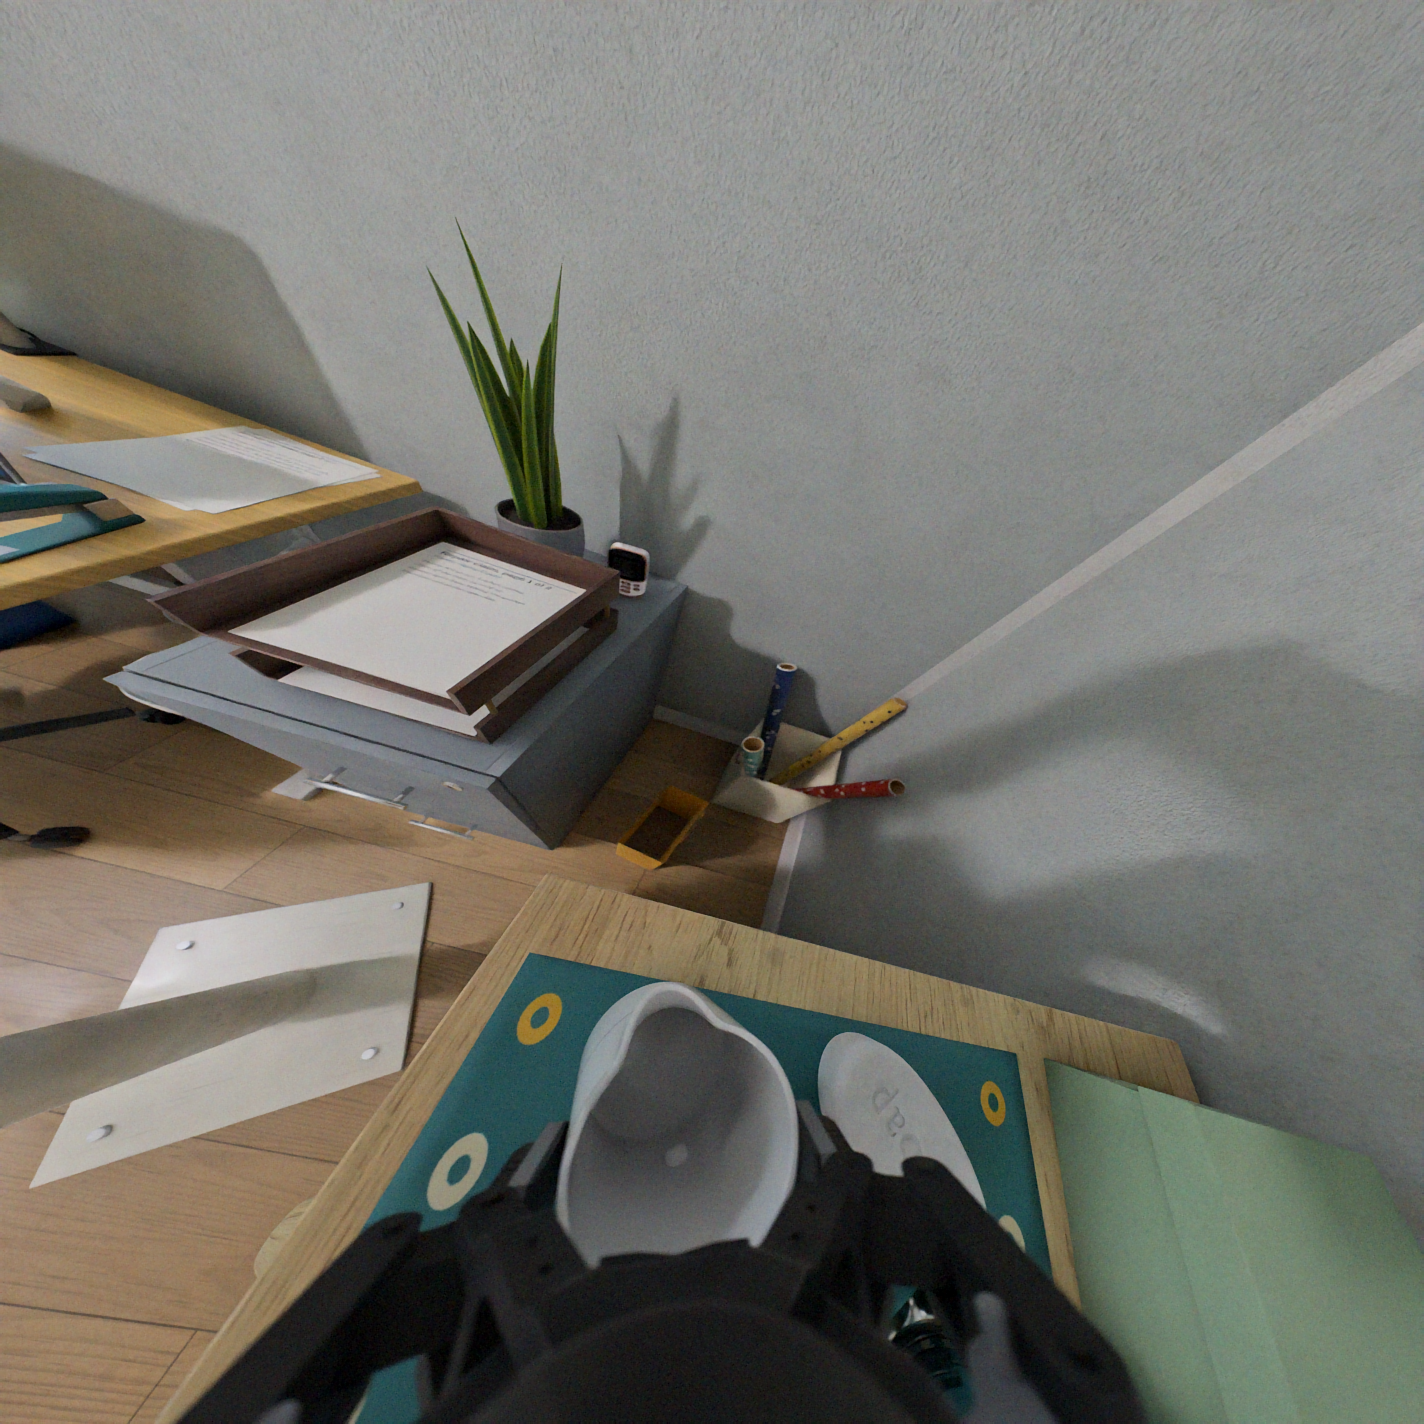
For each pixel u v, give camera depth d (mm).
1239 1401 130
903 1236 89
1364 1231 160
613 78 324
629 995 186
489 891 889
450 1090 158
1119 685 458
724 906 1015
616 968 200
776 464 555
